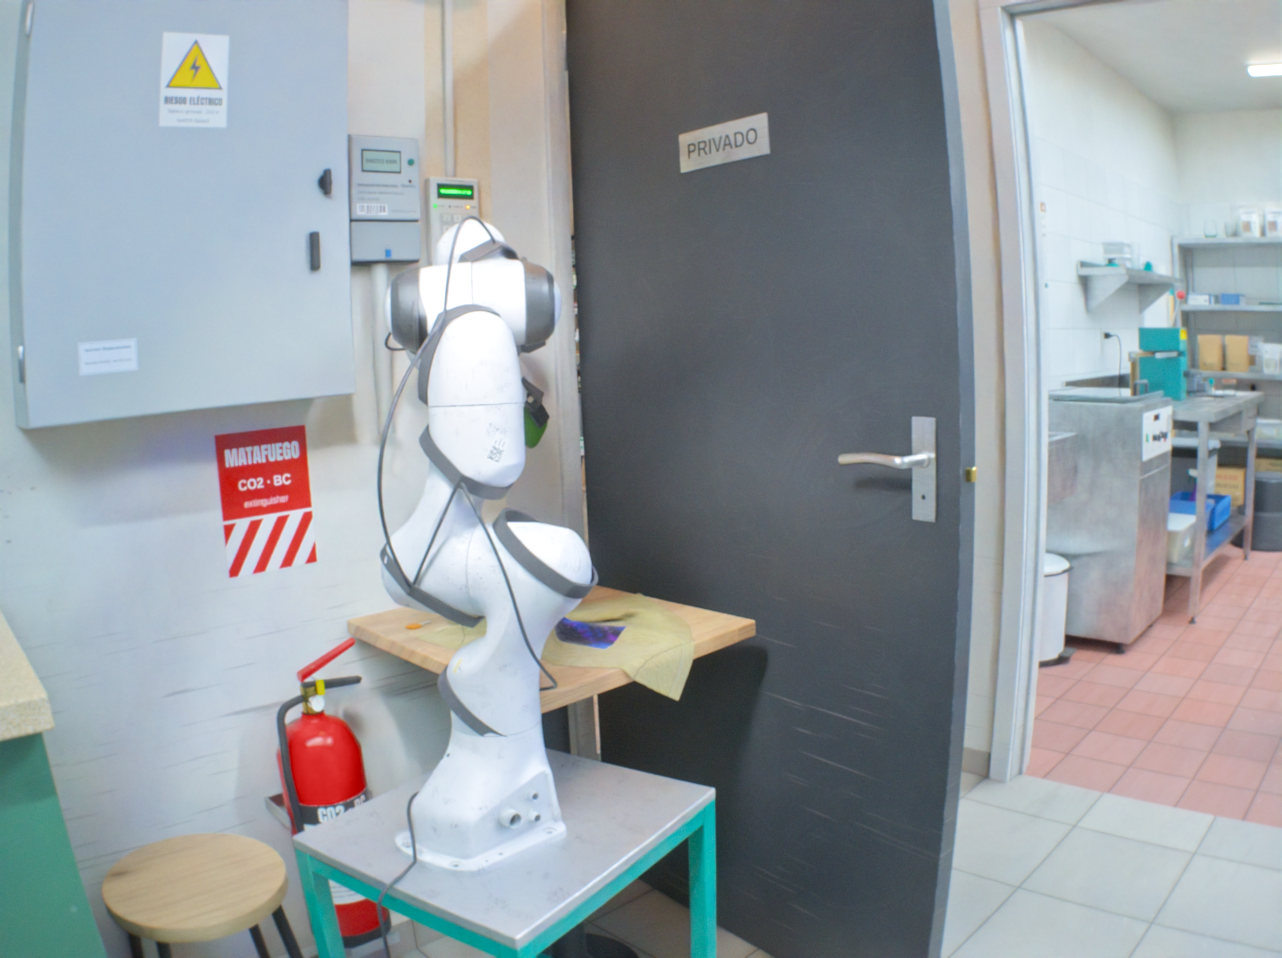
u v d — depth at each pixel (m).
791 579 1.606
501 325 1.105
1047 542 3.446
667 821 1.170
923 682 1.402
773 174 1.530
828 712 1.566
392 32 1.657
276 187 1.388
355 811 1.204
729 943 1.805
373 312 1.662
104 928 1.353
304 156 1.415
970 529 1.344
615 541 1.991
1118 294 4.373
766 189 1.547
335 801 1.501
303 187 1.420
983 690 2.446
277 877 1.278
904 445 1.391
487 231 1.186
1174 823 2.023
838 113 1.404
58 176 1.145
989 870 1.973
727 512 1.714
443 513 1.082
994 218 2.270
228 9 1.291
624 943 1.826
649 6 1.713
